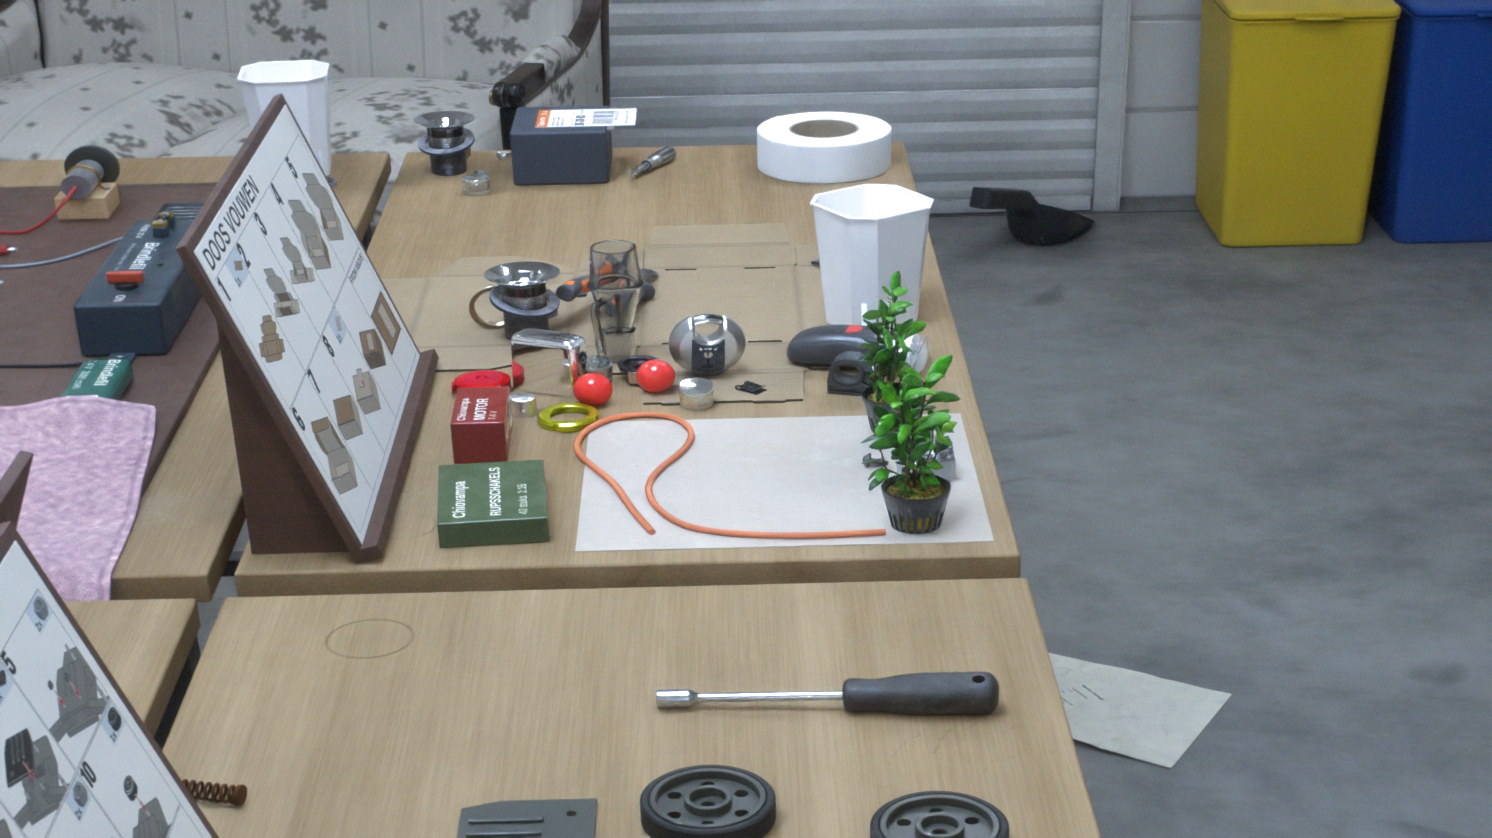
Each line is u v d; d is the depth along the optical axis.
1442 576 3.375
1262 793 2.847
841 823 1.494
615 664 1.692
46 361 2.237
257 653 1.715
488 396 2.061
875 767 1.556
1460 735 2.966
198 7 4.259
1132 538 3.505
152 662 1.705
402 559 1.855
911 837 1.457
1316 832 2.766
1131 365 4.150
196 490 1.983
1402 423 3.892
